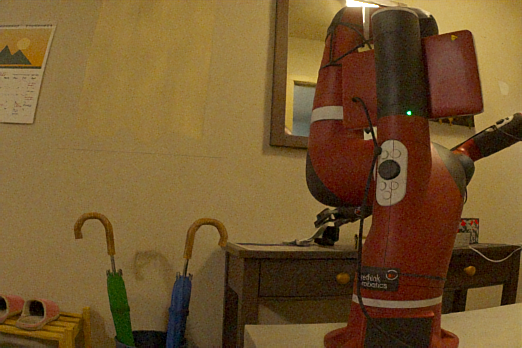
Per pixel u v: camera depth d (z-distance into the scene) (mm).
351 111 731
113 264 1131
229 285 1237
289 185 1424
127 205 1303
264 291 1020
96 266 1252
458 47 597
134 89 1358
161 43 1400
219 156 1388
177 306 1136
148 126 1352
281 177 1422
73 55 1328
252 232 1375
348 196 736
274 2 1516
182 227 1330
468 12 1740
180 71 1400
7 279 1175
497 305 1548
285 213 1408
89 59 1338
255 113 1435
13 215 1213
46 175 1257
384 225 576
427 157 595
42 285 1201
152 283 1283
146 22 1399
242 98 1433
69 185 1270
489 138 1185
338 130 788
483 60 1707
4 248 1189
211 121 1399
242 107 1428
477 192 1590
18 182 1232
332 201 768
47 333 927
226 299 1263
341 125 792
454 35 604
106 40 1359
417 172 580
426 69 634
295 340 614
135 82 1362
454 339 548
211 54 1433
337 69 826
